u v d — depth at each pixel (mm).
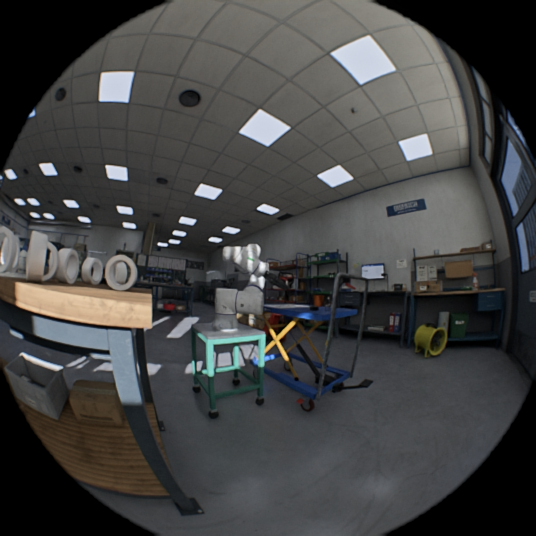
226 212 5317
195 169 3089
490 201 1059
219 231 7180
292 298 4446
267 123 2018
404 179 2693
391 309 2925
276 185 3773
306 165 2985
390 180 2923
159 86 1062
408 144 1806
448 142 1296
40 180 1208
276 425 880
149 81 915
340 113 1669
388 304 2992
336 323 3439
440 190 2111
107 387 478
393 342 2548
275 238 6114
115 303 204
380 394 1104
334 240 4211
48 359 541
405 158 2156
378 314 3135
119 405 469
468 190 1578
